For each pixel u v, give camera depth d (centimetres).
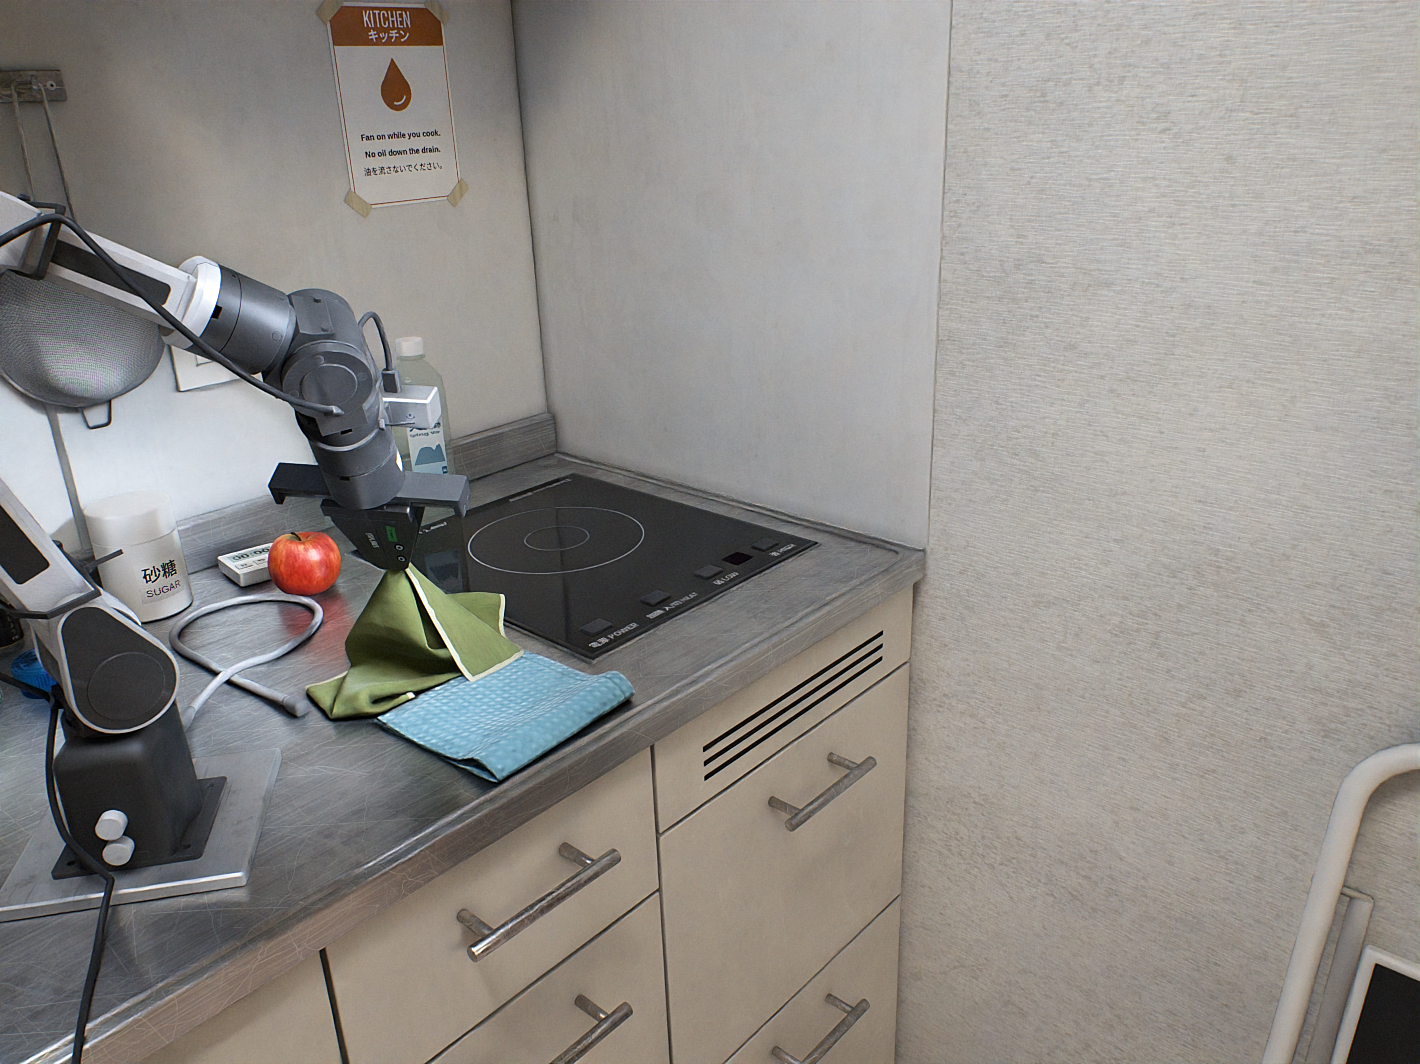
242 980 65.5
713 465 134.0
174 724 73.0
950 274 105.8
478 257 137.5
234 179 113.2
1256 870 103.3
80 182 102.8
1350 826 91.6
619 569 114.1
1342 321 84.9
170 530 106.9
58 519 108.0
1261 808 101.2
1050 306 100.1
